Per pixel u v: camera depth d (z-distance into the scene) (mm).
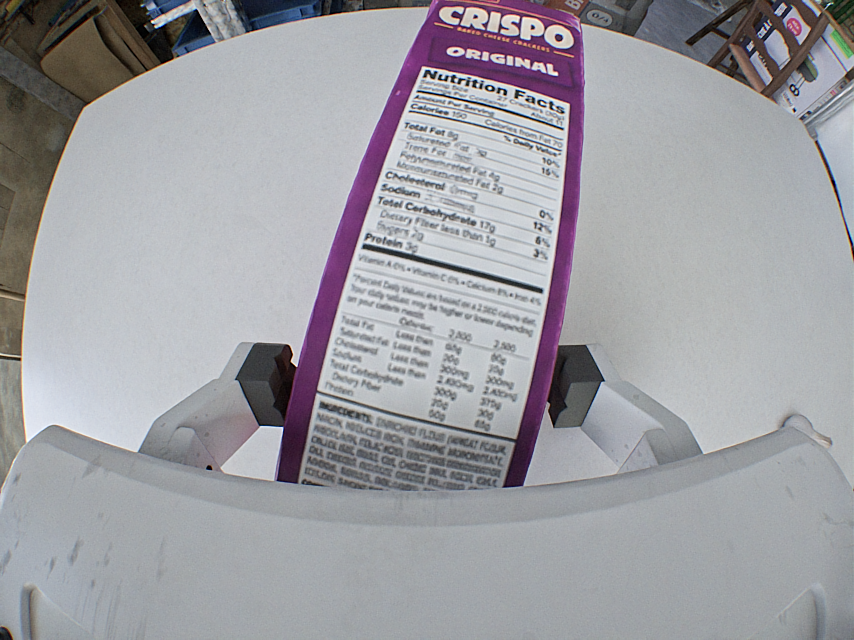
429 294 83
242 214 255
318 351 81
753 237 264
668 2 1341
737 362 245
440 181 87
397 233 85
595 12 798
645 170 268
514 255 86
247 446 229
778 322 252
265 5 617
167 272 247
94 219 254
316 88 274
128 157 265
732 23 1407
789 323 252
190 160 263
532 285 85
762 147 287
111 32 560
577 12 833
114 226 253
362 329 82
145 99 278
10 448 832
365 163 87
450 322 83
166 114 273
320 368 81
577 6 810
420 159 88
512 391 81
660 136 276
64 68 524
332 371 81
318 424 79
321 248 251
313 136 266
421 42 95
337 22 291
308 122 268
